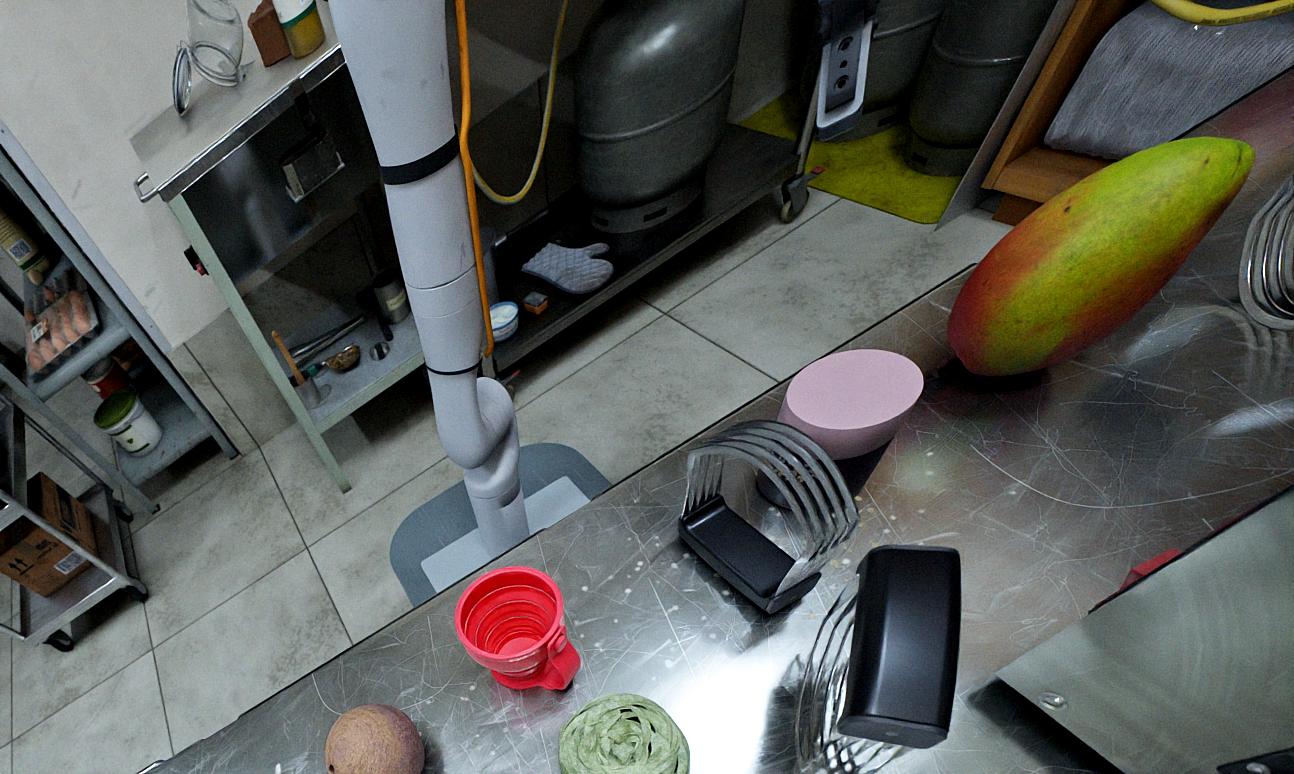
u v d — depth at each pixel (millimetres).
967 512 388
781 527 434
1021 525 372
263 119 969
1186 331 382
